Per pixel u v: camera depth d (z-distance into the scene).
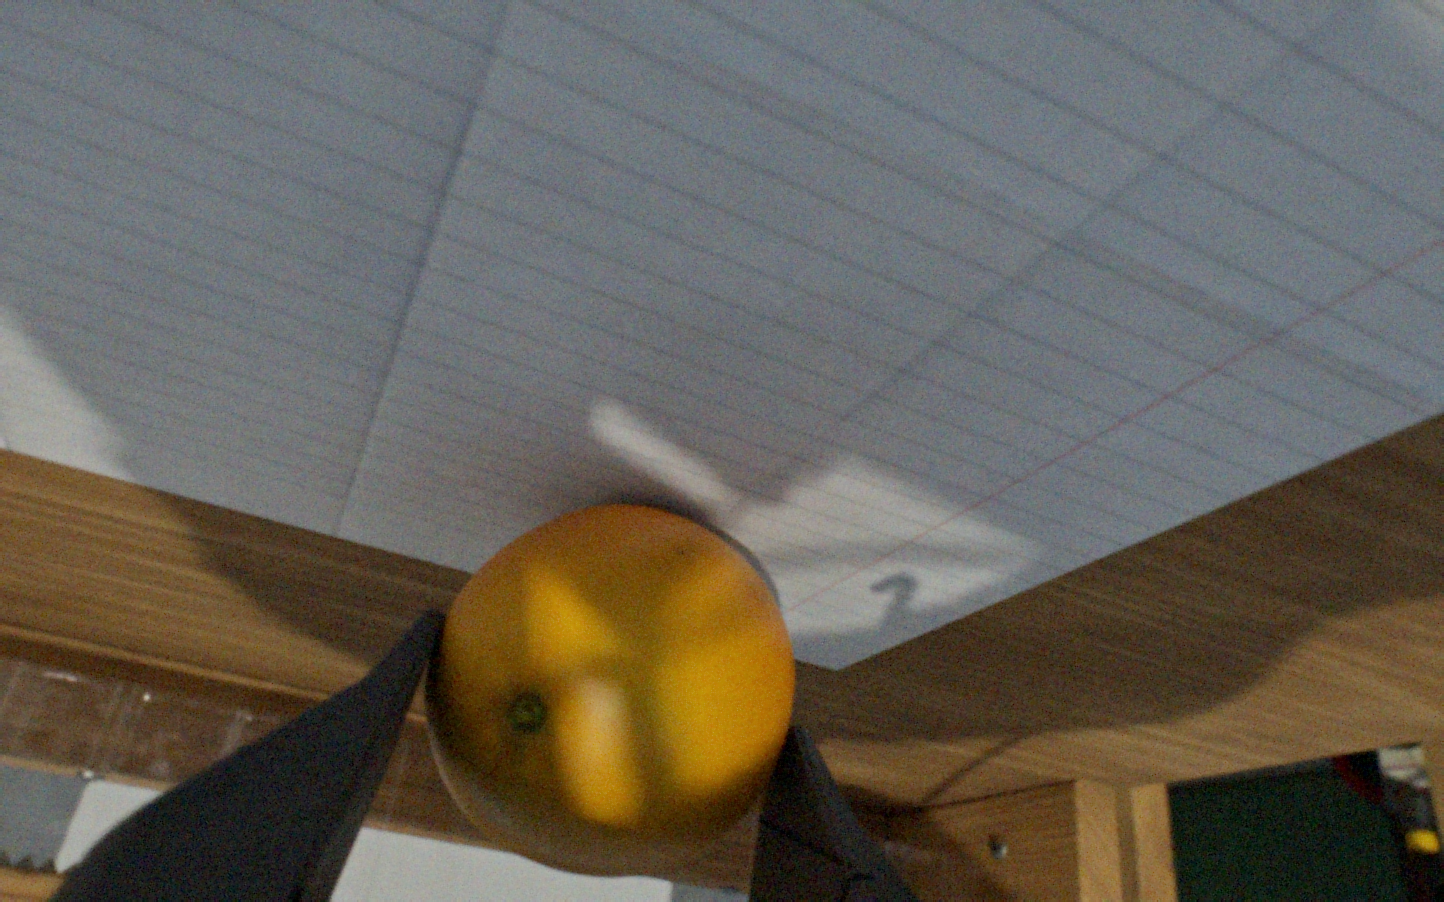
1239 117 0.100
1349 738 0.273
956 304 0.130
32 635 0.333
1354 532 0.172
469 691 0.154
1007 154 0.107
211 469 0.203
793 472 0.175
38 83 0.115
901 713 0.302
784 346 0.143
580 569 0.159
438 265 0.136
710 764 0.156
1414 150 0.101
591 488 0.190
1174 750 0.303
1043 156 0.107
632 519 0.174
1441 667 0.221
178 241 0.138
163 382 0.174
